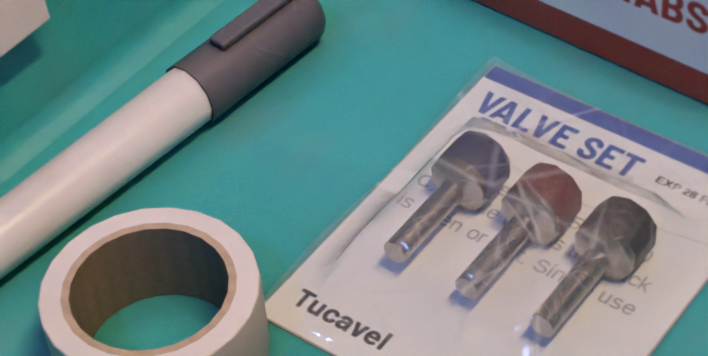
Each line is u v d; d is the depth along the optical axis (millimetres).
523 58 542
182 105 517
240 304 453
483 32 551
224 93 525
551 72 537
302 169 518
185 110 518
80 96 542
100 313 482
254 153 524
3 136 527
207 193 515
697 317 472
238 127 532
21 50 523
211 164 522
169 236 474
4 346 482
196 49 529
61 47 534
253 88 535
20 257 492
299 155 522
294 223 504
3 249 487
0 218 490
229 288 456
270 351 475
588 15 531
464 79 538
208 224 472
